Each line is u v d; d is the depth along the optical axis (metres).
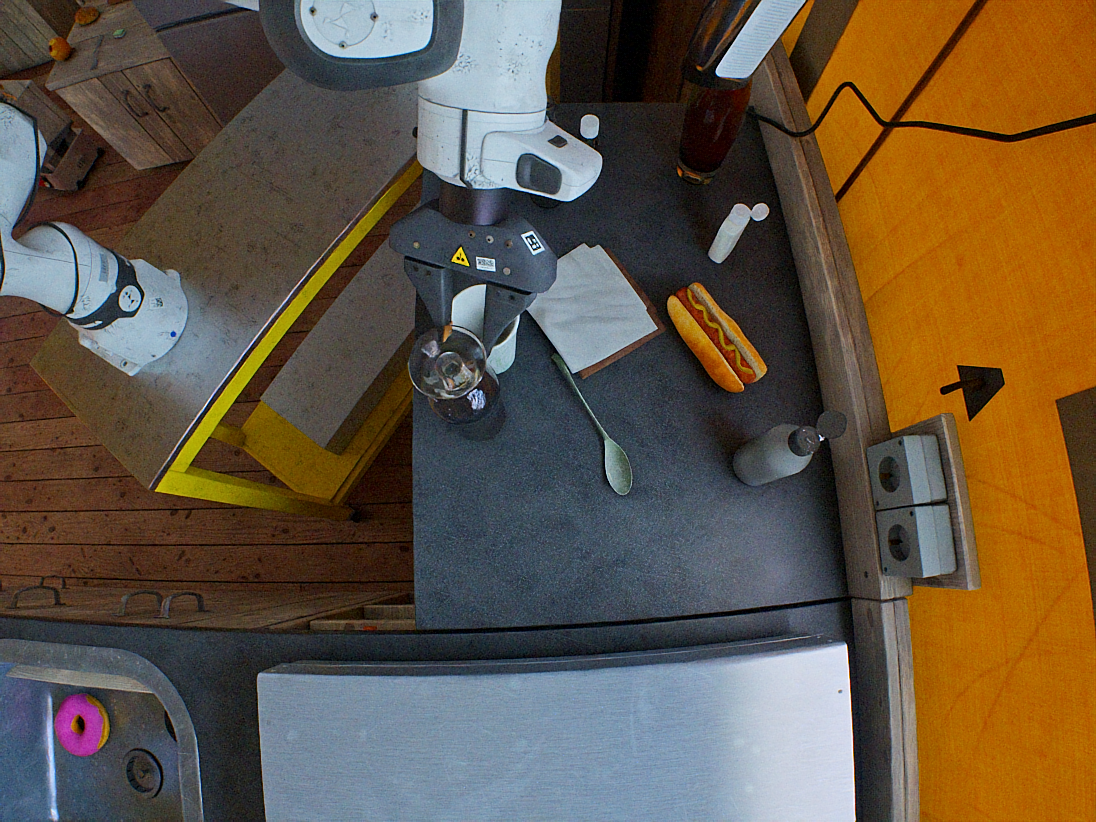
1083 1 0.277
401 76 0.261
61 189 1.809
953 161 0.458
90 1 1.352
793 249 0.686
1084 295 0.334
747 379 0.598
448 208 0.358
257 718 0.547
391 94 0.825
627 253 0.683
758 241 0.691
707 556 0.597
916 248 0.541
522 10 0.254
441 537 0.599
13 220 0.438
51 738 0.644
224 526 1.506
